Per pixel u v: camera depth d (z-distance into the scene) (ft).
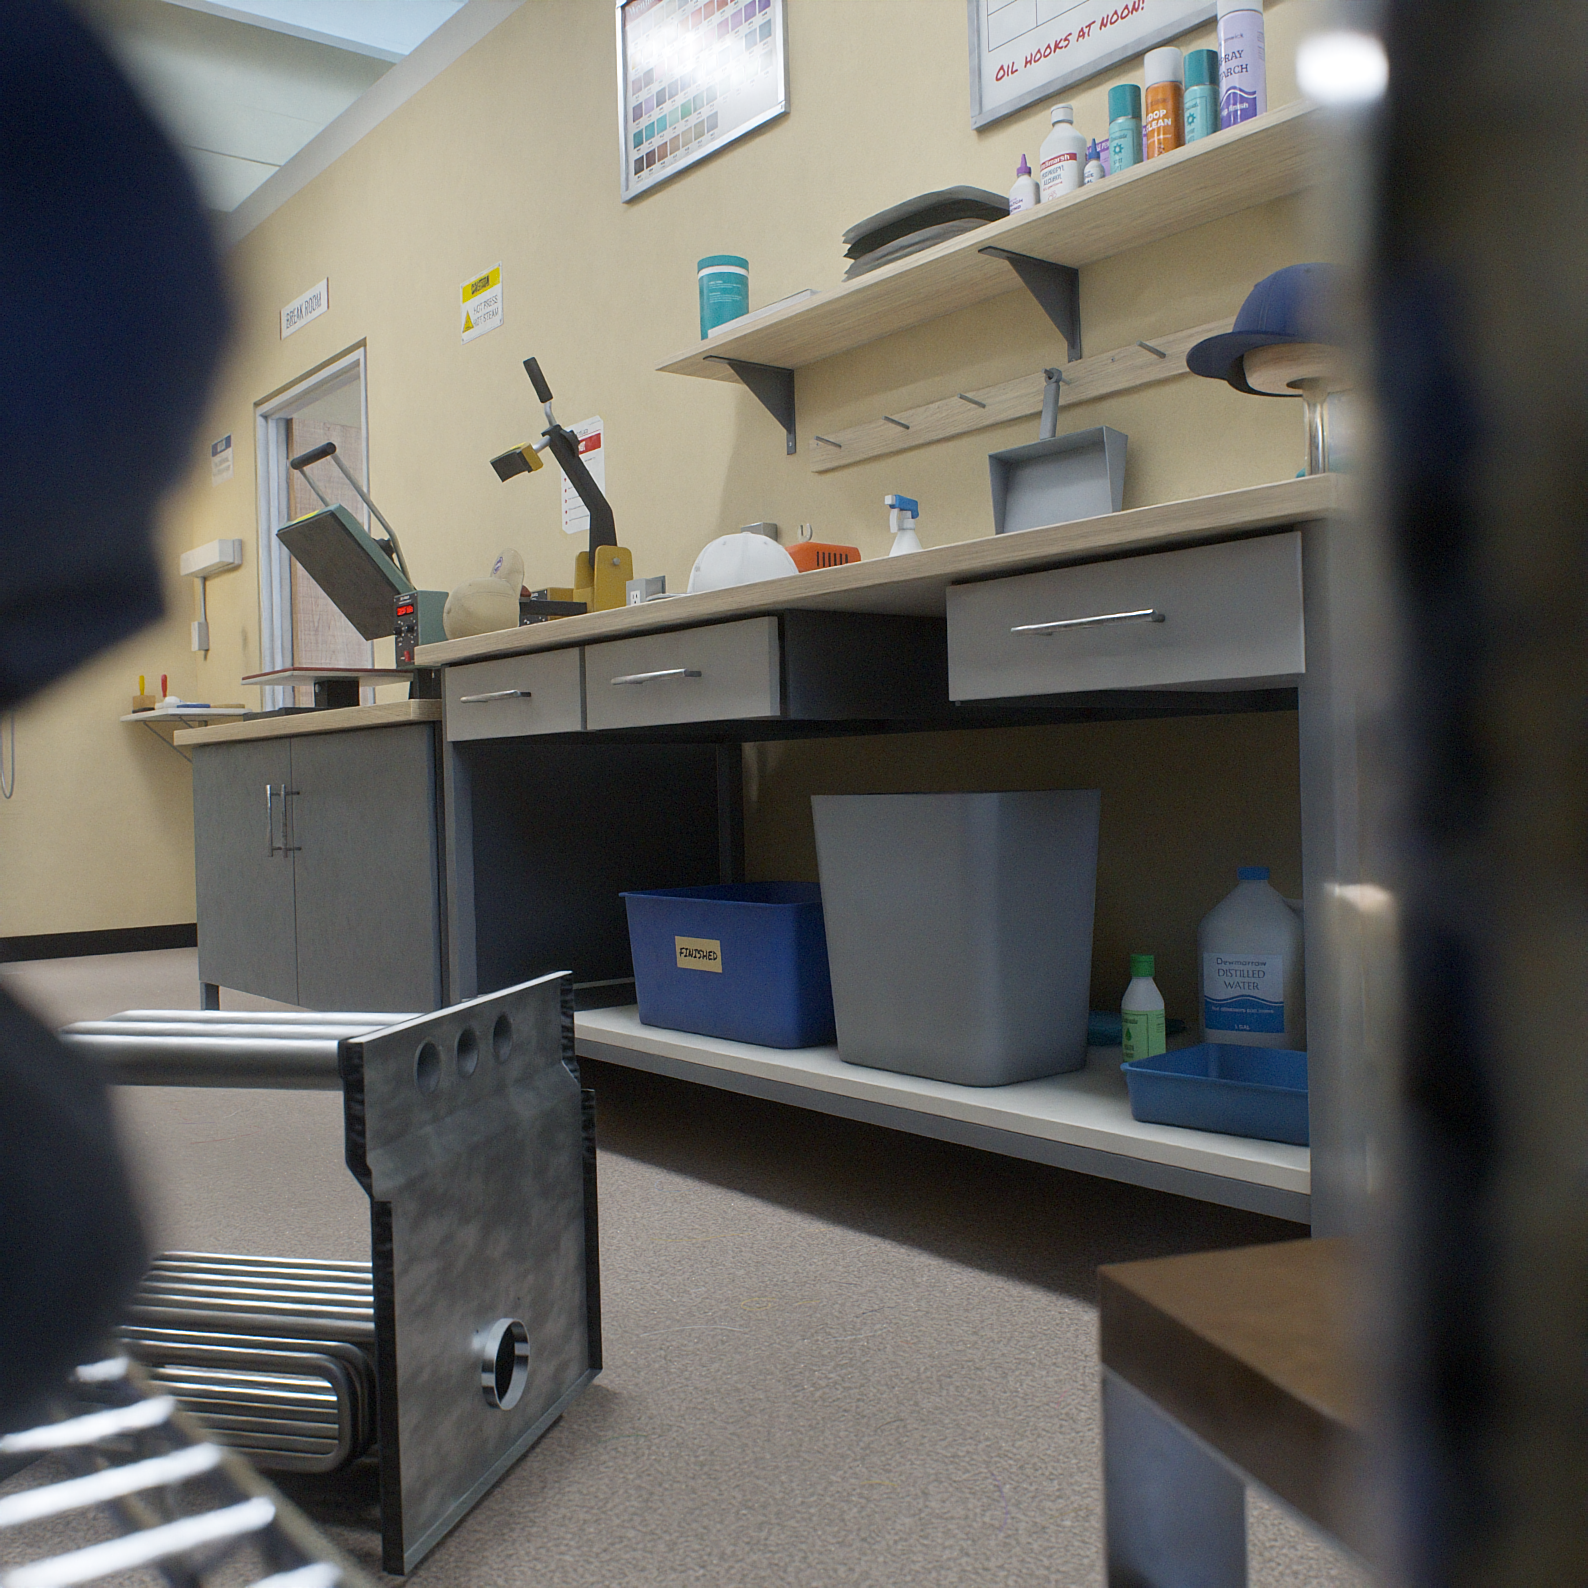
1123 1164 5.757
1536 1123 0.202
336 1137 9.336
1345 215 0.226
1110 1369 1.866
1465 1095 0.209
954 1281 6.373
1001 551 5.964
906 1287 6.315
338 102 22.216
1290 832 7.995
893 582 6.451
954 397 9.725
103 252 0.234
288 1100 10.497
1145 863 8.730
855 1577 4.019
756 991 7.852
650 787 11.252
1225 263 8.216
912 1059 6.960
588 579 11.986
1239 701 7.597
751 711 7.414
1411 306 0.214
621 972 11.078
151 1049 4.582
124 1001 15.796
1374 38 0.219
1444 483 0.209
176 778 21.202
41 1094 0.278
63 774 20.311
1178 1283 1.822
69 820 20.348
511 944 10.547
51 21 0.227
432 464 15.570
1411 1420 0.219
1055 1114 6.113
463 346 14.996
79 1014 14.923
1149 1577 1.901
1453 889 0.213
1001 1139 6.242
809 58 10.847
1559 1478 0.201
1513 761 0.203
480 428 14.759
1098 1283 1.891
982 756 9.702
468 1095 4.684
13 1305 0.274
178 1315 4.600
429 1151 4.345
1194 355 5.556
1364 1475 0.229
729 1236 7.096
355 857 11.138
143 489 0.262
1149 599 5.564
